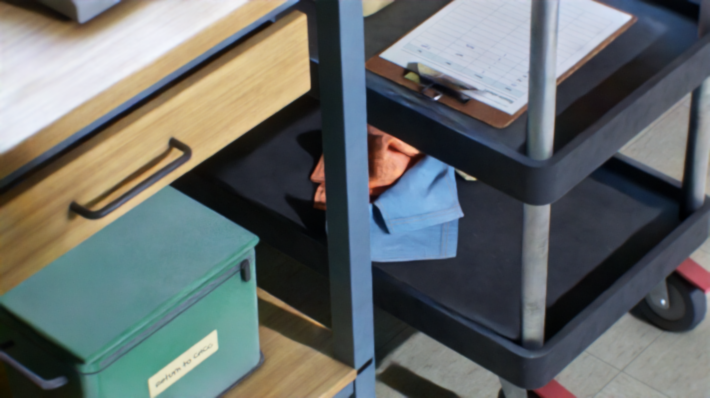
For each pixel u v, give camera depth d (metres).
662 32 2.497
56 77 1.869
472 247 2.655
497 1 2.558
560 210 2.713
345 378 2.492
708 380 2.714
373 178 2.743
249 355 2.481
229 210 2.745
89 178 1.893
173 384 2.372
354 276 2.400
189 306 2.322
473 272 2.613
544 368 2.456
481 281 2.598
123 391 2.295
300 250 2.669
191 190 2.789
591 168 2.313
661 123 3.198
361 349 2.492
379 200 2.697
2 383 2.500
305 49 2.085
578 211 2.710
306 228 2.652
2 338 2.342
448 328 2.518
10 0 1.982
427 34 2.500
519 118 2.357
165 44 1.908
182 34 1.921
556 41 2.140
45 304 2.288
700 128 2.567
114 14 1.954
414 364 2.759
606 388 2.708
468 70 2.433
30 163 1.846
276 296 2.884
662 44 2.475
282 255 2.958
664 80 2.368
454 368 2.750
